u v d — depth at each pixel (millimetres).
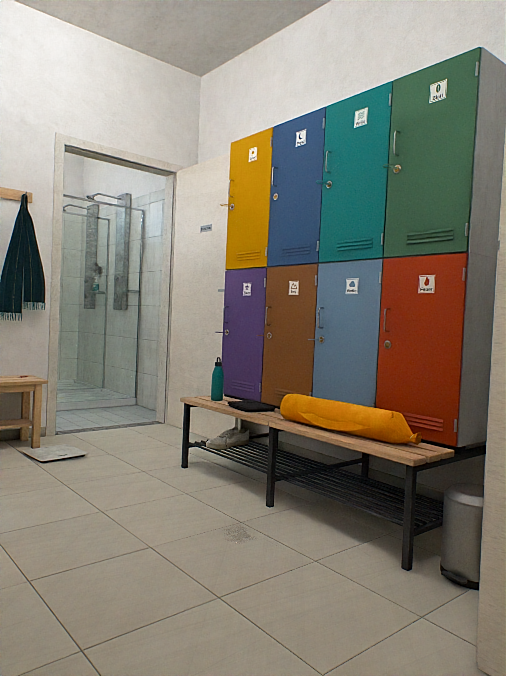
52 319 3775
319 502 2649
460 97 2113
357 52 3192
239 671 1360
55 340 3796
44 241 3728
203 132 4449
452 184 2132
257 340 3051
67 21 3745
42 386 3769
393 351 2334
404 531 1962
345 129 2567
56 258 3772
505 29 2513
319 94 3427
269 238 2984
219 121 4274
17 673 1322
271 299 2962
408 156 2292
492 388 1386
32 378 3504
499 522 1368
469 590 1835
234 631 1530
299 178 2806
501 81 2178
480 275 2156
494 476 1379
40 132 3676
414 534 1972
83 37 3836
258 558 1999
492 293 2229
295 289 2815
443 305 2152
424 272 2222
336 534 2259
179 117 4374
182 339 4227
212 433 3889
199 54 4110
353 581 1860
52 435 3818
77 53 3814
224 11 3529
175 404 4293
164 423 4427
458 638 1551
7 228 3569
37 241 3697
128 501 2545
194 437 3958
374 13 3101
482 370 2208
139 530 2211
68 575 1812
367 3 3142
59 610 1601
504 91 2199
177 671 1350
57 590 1713
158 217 5000
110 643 1451
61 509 2409
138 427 4225
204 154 4433
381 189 2398
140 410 4983
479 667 1406
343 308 2558
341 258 2572
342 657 1436
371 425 2169
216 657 1411
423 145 2237
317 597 1737
